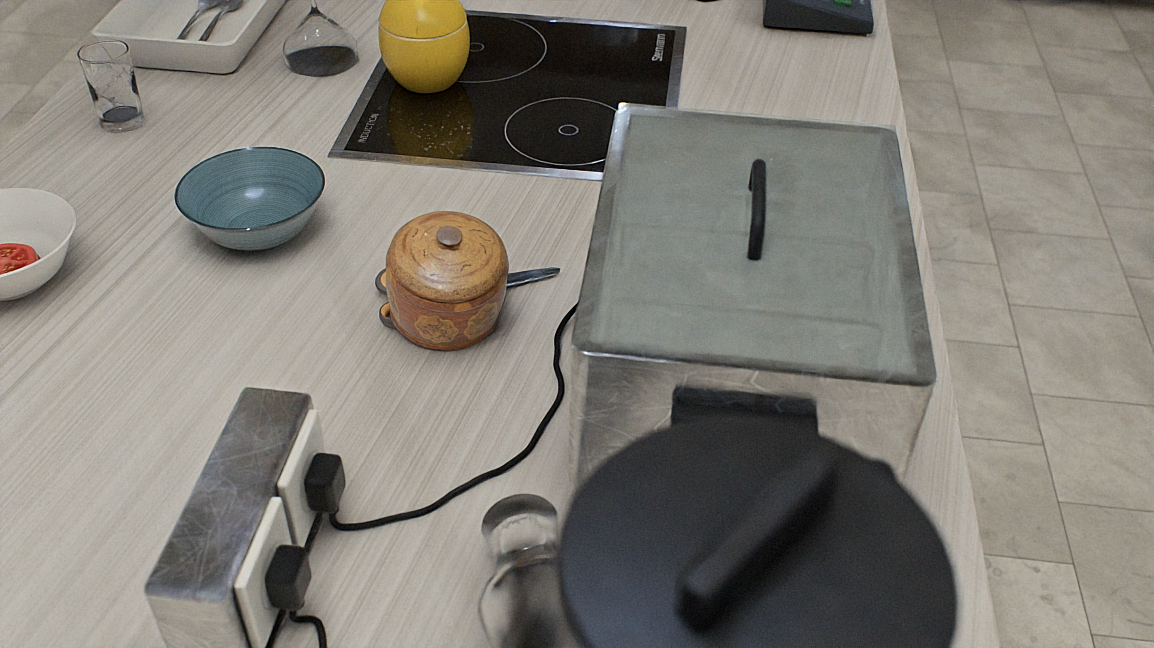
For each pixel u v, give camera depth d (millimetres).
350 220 1288
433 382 1092
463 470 1008
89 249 1238
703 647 409
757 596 425
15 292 1139
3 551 932
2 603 894
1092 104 3342
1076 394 2414
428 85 1474
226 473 863
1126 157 3126
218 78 1526
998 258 2769
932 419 1067
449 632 882
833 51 1617
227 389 1079
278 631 875
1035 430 2331
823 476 439
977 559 945
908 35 3654
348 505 975
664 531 448
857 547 444
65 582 910
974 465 2255
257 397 925
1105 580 2050
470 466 1011
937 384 1103
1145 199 2973
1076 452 2287
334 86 1515
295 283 1201
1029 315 2608
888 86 1544
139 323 1148
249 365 1105
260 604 828
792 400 837
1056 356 2503
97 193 1318
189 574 792
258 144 1404
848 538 447
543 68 1557
